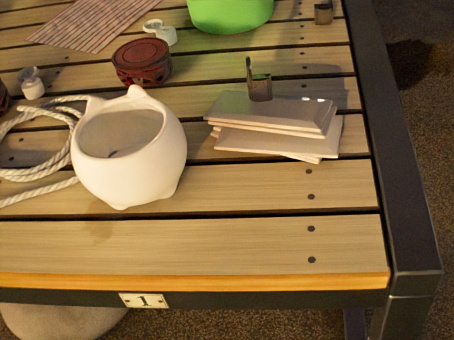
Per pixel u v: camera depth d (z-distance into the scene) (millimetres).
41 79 786
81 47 840
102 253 521
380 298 507
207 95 697
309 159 577
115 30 864
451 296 1216
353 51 754
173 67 758
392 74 682
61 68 801
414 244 483
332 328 1199
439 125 1664
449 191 1457
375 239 493
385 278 469
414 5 2263
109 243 529
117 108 574
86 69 788
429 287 479
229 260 497
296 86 688
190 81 726
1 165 644
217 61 755
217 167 593
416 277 465
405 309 516
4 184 617
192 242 518
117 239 532
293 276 477
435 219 1392
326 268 477
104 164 486
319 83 687
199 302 535
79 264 514
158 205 561
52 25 920
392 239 490
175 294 524
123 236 534
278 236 511
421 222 500
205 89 708
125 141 605
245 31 806
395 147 581
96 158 489
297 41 769
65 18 934
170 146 510
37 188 593
